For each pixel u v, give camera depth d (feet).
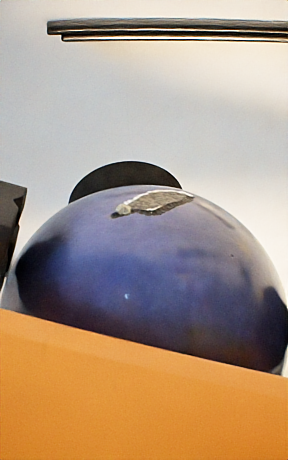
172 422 0.284
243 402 0.304
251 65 0.691
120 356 0.309
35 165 0.756
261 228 0.863
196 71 0.690
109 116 0.720
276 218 0.853
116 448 0.267
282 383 0.323
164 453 0.270
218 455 0.276
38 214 0.809
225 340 0.424
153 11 0.637
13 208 0.433
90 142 0.742
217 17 0.648
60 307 0.428
